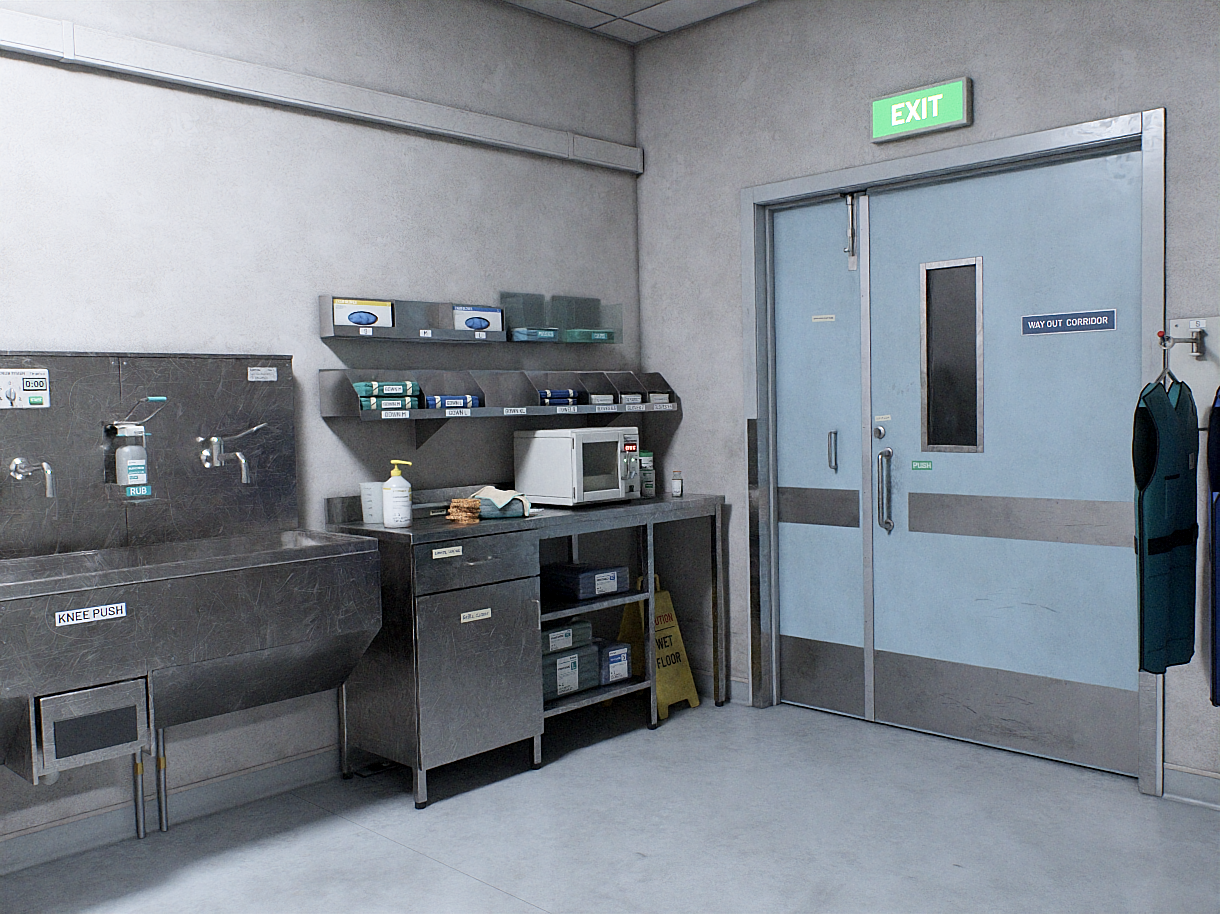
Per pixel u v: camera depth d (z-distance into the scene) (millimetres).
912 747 4028
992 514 3939
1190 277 3345
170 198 3408
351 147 3867
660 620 4594
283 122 3678
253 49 3595
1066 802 3451
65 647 2690
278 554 3090
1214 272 3297
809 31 4248
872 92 4071
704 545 4762
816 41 4228
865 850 3122
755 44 4429
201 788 3517
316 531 3542
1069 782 3628
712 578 4608
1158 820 3289
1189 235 3340
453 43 4177
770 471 4571
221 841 3299
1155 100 3387
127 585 2795
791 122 4328
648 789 3656
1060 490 3763
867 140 4096
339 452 3857
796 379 4502
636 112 4903
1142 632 3000
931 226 4046
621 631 4588
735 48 4500
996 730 3973
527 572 3802
